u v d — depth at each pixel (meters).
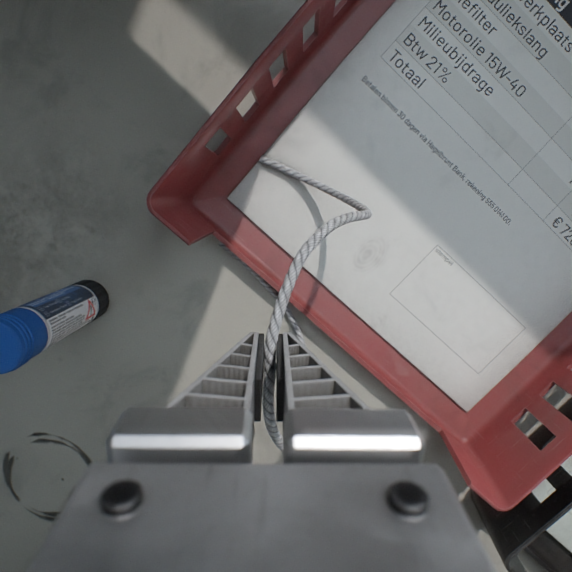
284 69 0.237
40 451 0.301
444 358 0.281
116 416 0.295
